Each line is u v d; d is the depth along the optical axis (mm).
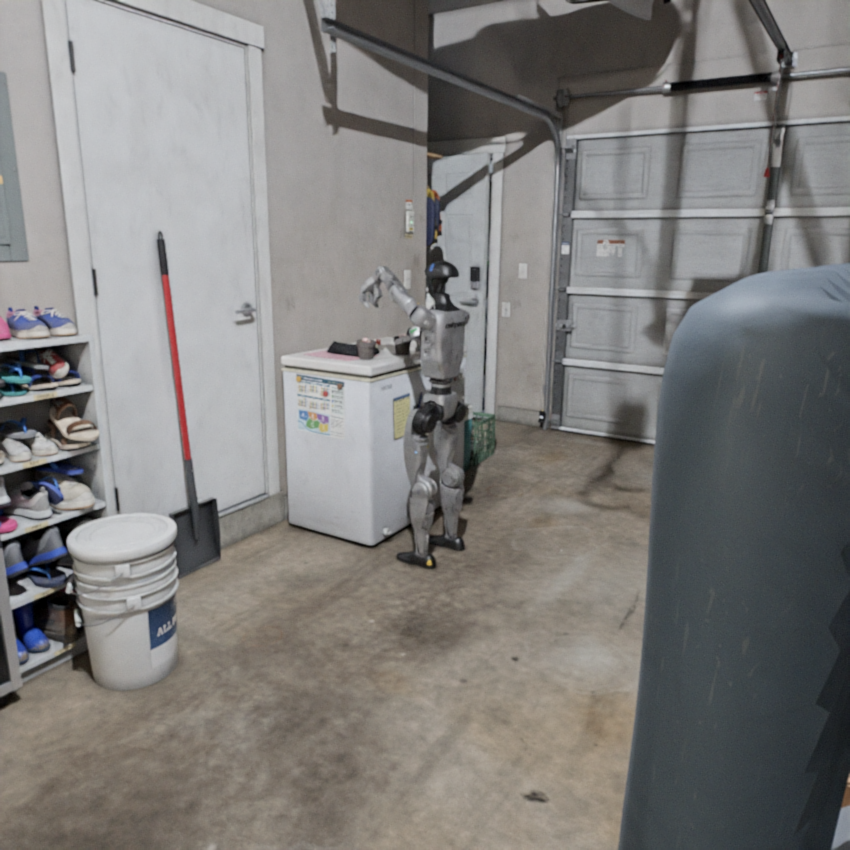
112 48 2530
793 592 183
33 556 2325
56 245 2456
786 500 174
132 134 2643
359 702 2208
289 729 2082
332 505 3370
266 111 3190
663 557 196
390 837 1707
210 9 2836
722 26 4404
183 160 2850
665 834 208
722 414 177
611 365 5153
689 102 4587
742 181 4512
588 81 4889
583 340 5275
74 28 2405
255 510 3458
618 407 5240
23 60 2280
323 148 3544
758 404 172
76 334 2318
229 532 3329
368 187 3897
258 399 3398
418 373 3429
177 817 1759
